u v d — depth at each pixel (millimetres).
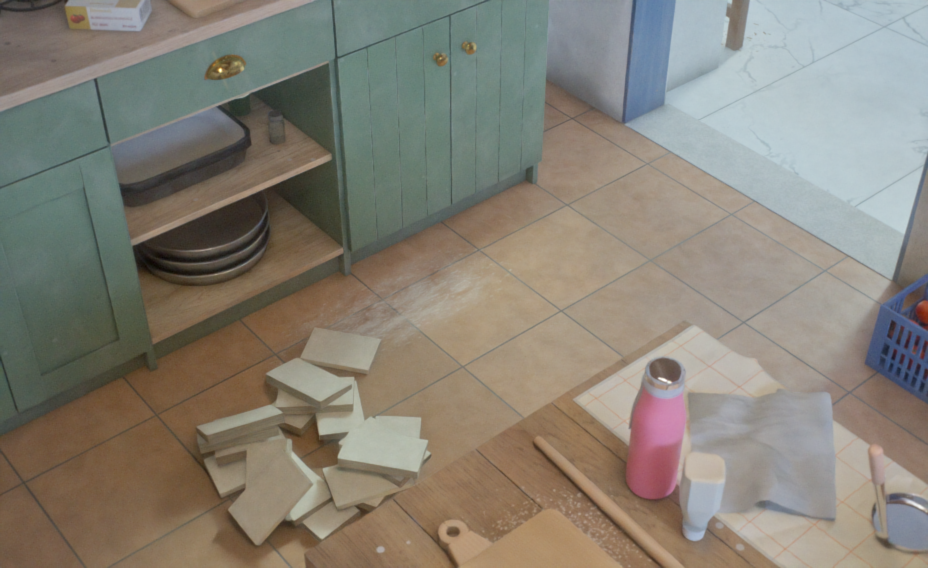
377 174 3188
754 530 1704
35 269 2664
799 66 4198
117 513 2705
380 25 2943
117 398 2977
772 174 3698
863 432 2895
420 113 3179
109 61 2496
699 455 1635
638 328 3174
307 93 3071
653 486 1723
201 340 3136
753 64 4207
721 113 3968
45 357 2799
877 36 4360
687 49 4022
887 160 3764
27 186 2541
